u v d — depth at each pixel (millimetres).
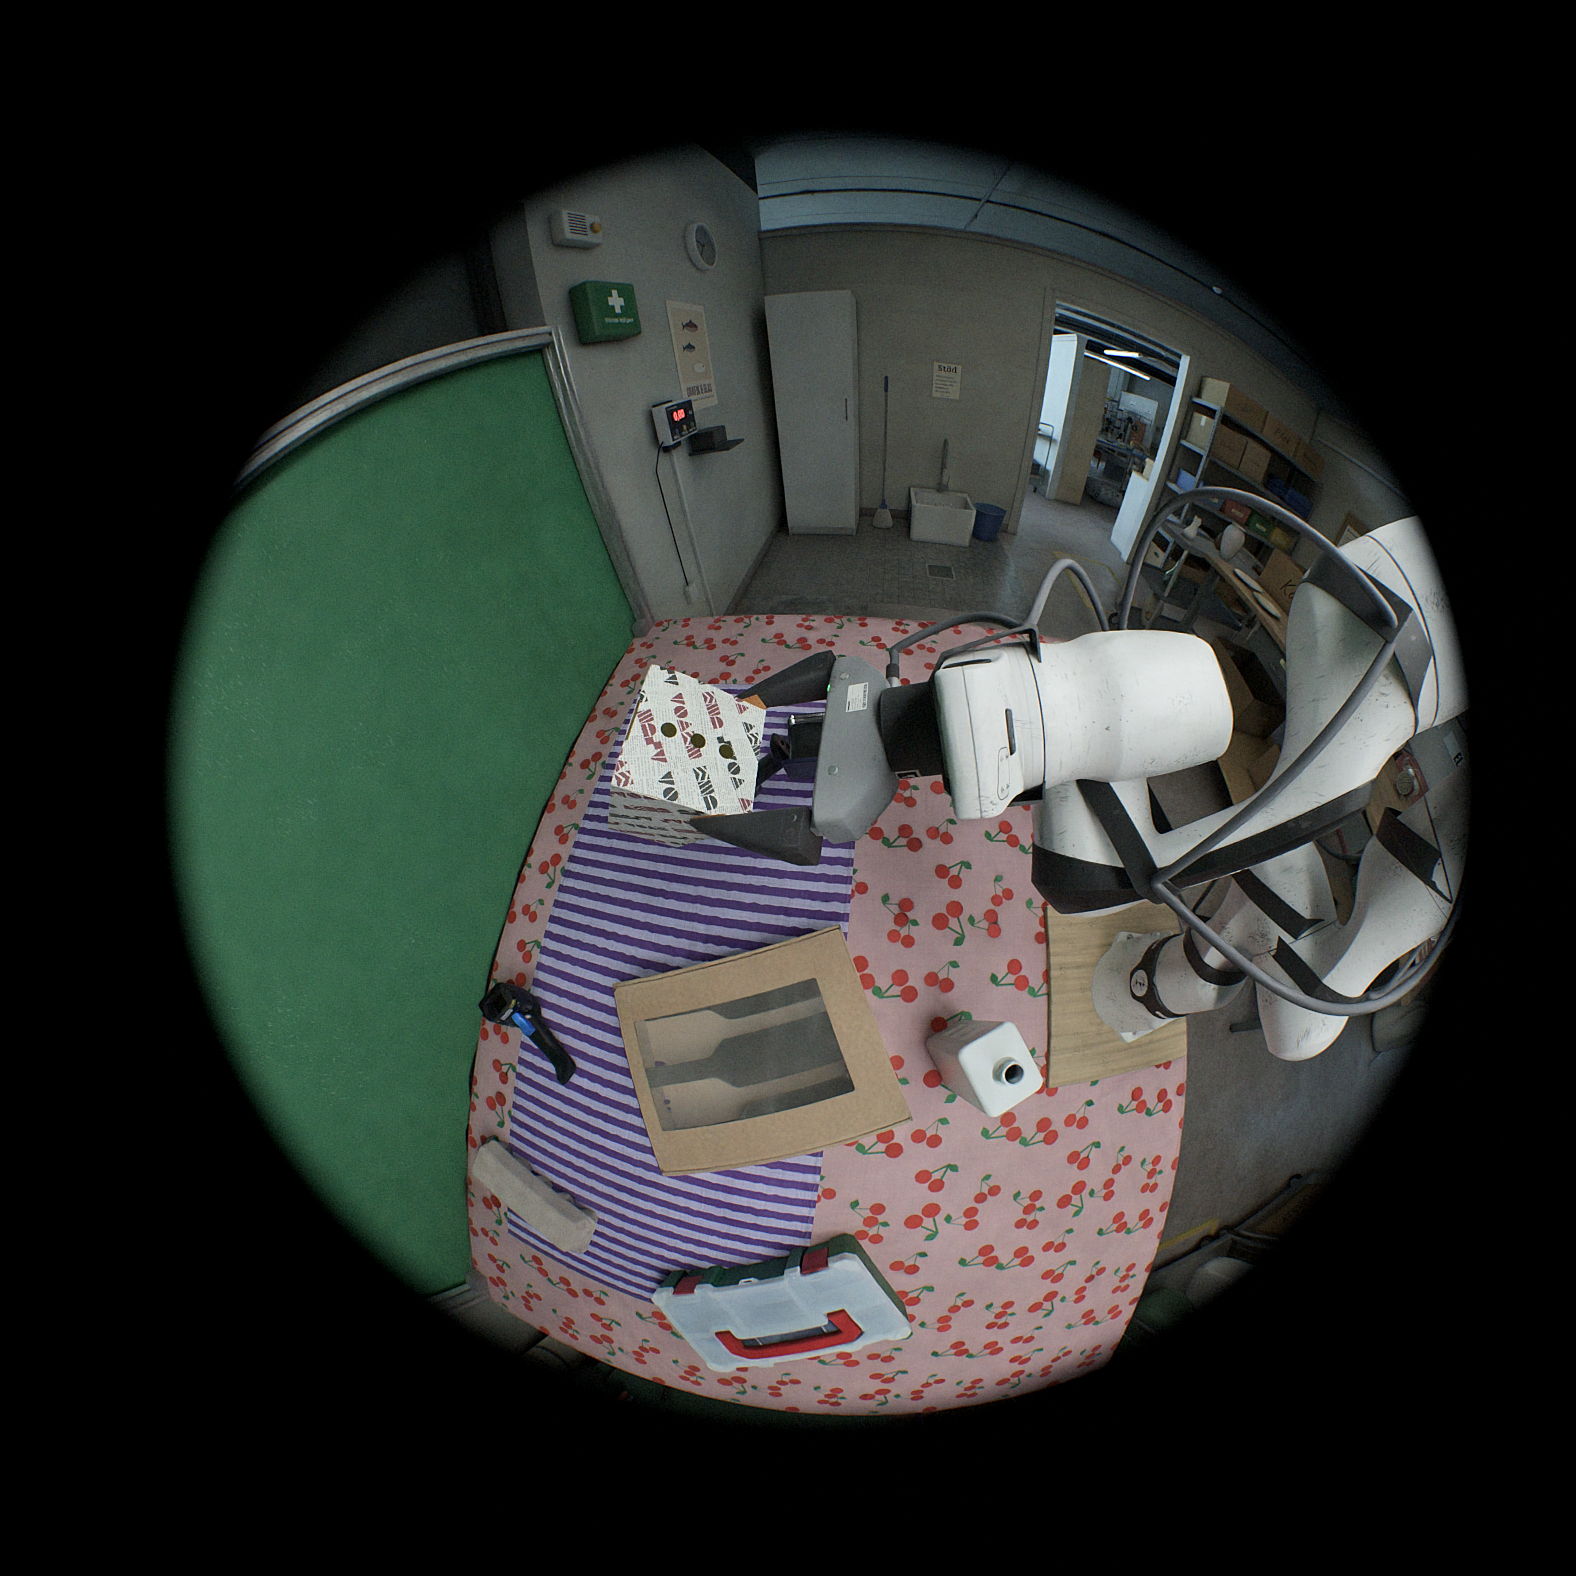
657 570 1391
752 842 230
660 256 540
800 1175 376
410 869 385
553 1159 357
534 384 388
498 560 495
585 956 556
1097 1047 424
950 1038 402
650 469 1148
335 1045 177
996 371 1728
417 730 400
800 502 2612
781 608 2145
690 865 642
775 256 1115
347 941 254
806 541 2806
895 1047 478
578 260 313
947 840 644
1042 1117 389
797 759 581
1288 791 107
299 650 178
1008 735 163
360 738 298
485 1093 402
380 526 246
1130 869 189
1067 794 236
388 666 332
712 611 1963
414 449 238
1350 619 58
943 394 2000
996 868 611
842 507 2609
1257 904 217
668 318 815
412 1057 307
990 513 2738
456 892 475
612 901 610
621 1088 443
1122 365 4174
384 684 330
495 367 283
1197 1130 663
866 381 2018
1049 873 240
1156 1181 266
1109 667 159
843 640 928
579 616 765
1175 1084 361
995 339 1499
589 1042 479
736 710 304
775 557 2676
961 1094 365
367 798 315
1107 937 515
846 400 1852
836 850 645
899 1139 401
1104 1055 414
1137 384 5144
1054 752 176
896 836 654
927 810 676
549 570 635
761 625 979
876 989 526
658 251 512
